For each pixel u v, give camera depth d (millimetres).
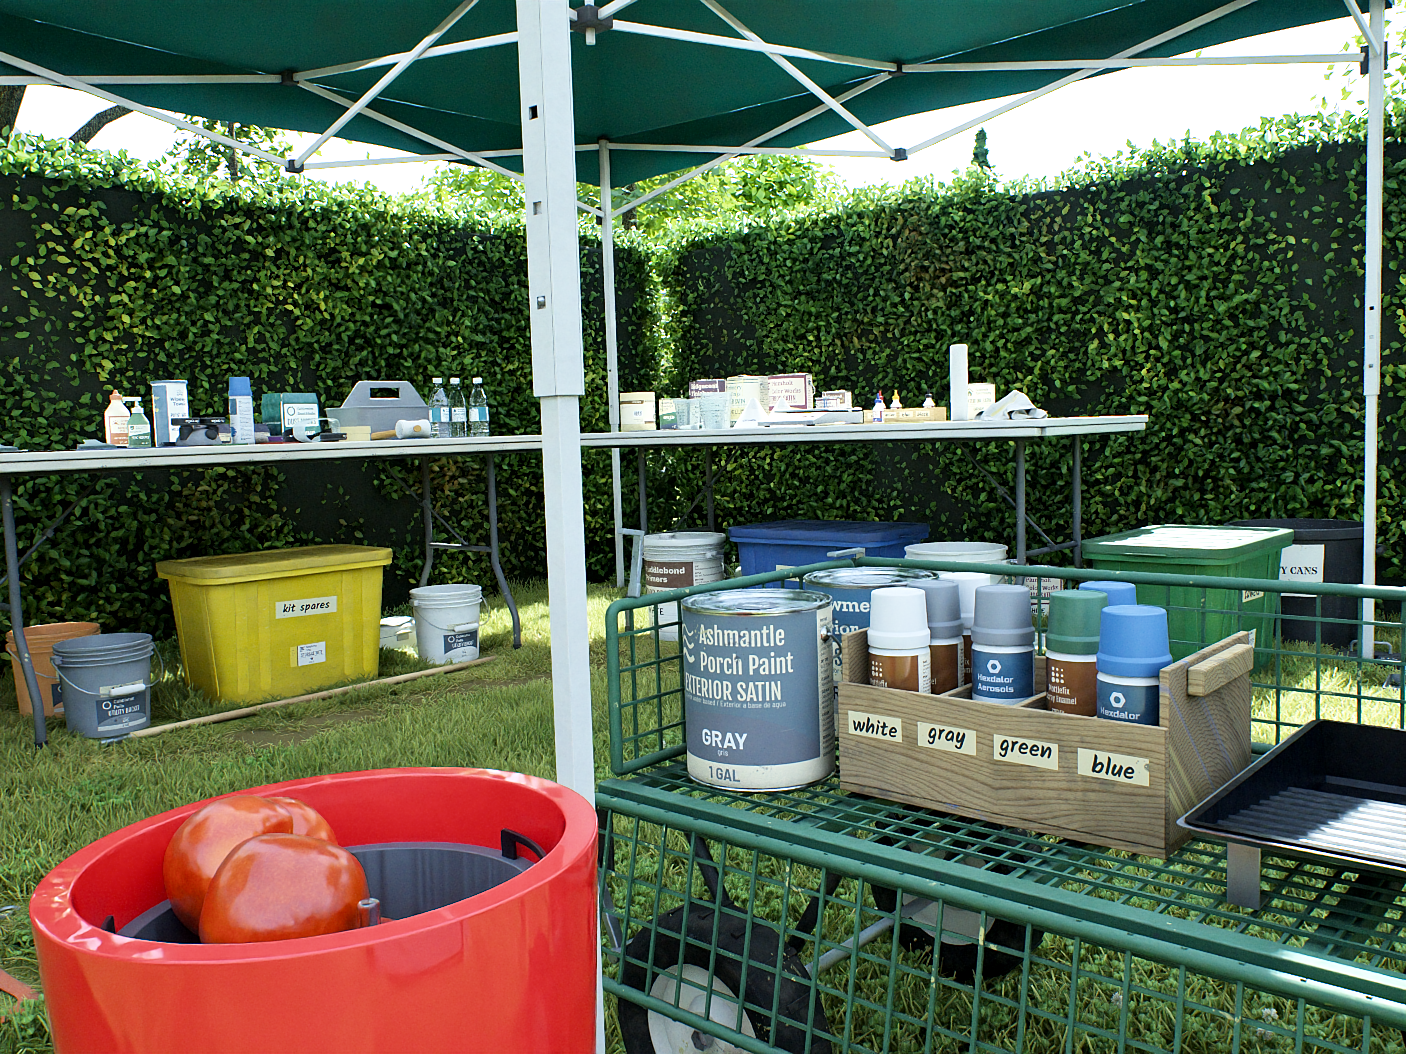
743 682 1224
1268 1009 1329
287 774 2476
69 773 2632
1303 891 1812
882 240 5077
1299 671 3059
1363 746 1180
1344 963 814
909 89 4216
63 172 3814
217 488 4280
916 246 4953
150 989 498
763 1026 1120
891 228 5058
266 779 2484
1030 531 4733
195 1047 498
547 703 3107
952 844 1480
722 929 1163
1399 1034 1391
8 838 2199
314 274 4503
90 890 616
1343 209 3911
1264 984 812
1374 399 3283
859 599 1393
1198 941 864
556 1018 579
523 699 3114
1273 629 3626
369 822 759
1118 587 1205
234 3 3664
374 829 759
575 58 4595
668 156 5008
